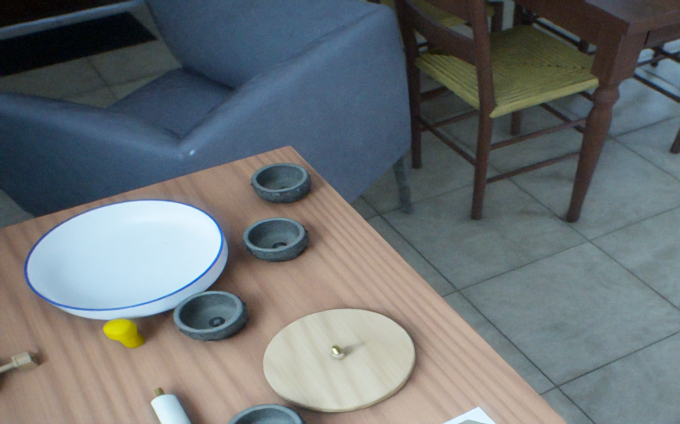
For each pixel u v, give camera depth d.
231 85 1.480
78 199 1.247
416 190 1.940
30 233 0.791
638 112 2.194
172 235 0.769
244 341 0.679
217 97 1.439
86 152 1.047
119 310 0.648
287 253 0.728
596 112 1.441
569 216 1.813
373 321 0.675
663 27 1.290
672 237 1.794
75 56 2.477
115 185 1.115
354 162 1.385
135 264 0.744
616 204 1.887
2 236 0.789
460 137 2.113
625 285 1.680
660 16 1.165
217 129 0.994
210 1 1.343
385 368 0.636
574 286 1.680
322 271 0.743
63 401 0.633
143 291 0.714
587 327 1.591
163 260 0.747
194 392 0.638
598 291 1.667
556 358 1.531
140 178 1.052
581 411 1.438
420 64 1.619
